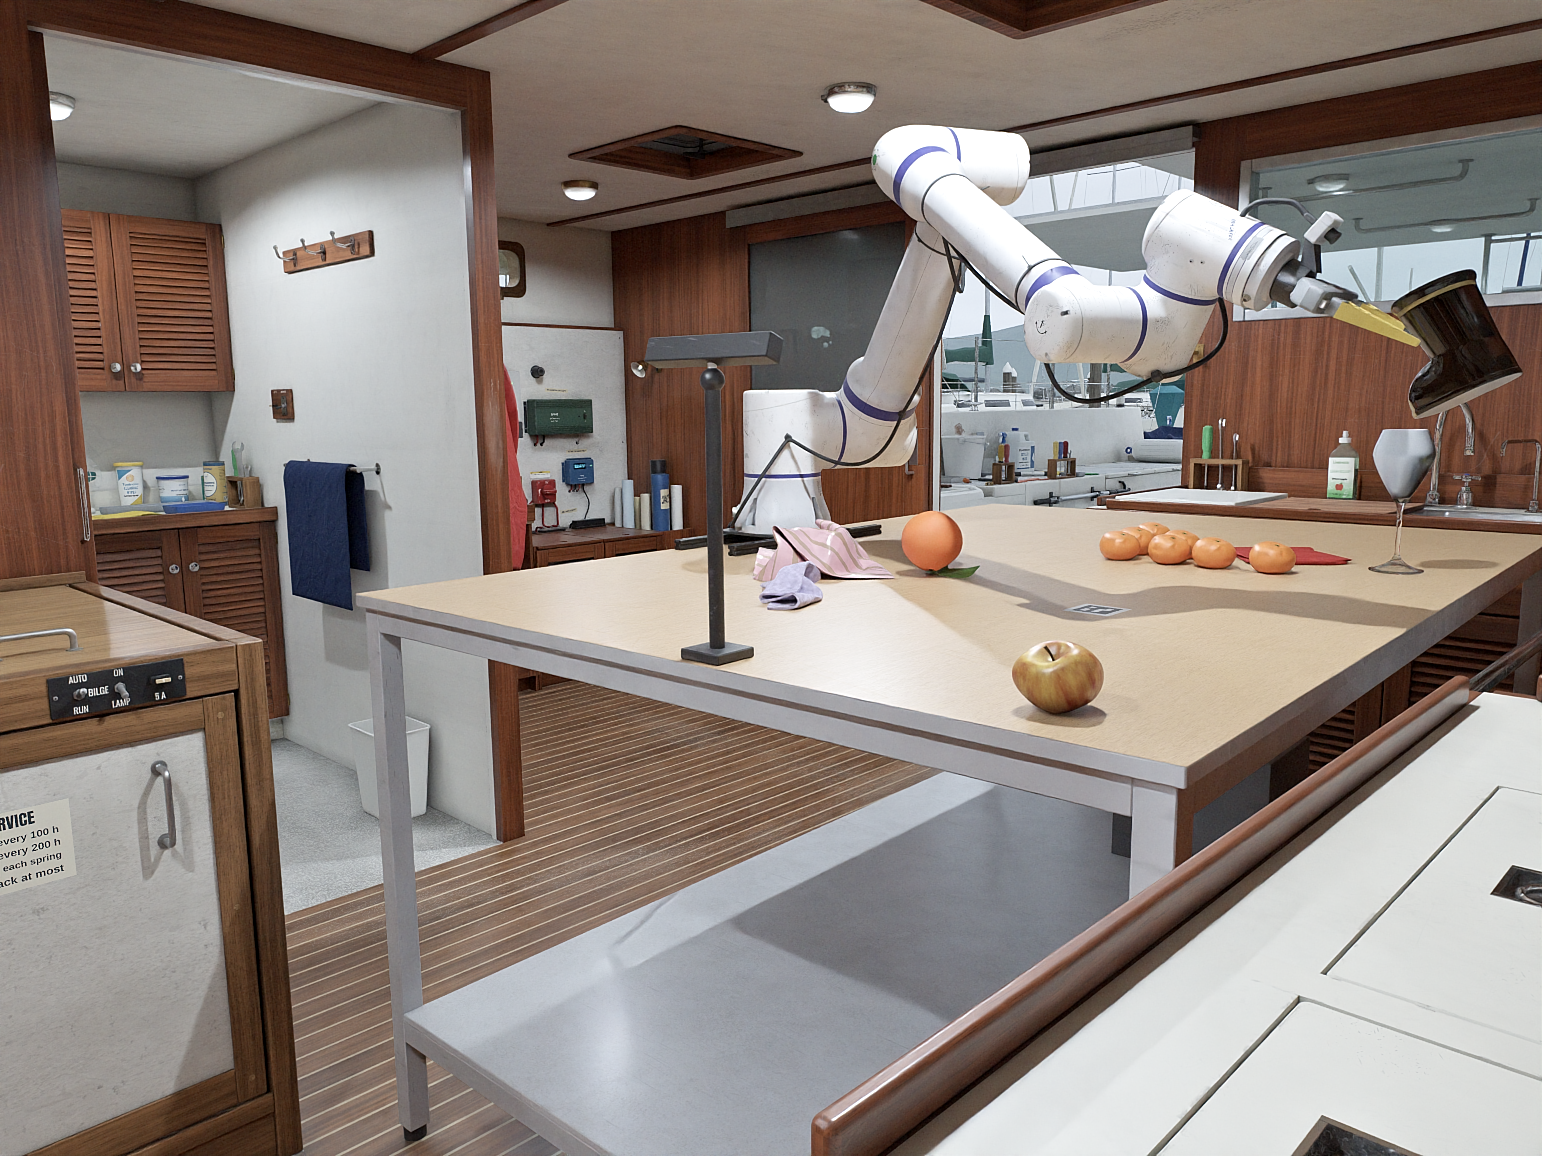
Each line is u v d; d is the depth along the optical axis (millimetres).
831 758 3833
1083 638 1349
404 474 3300
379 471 3401
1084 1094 493
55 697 1495
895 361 2168
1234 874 700
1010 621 1459
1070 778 955
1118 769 914
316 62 2559
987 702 1068
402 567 3374
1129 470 7161
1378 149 3153
